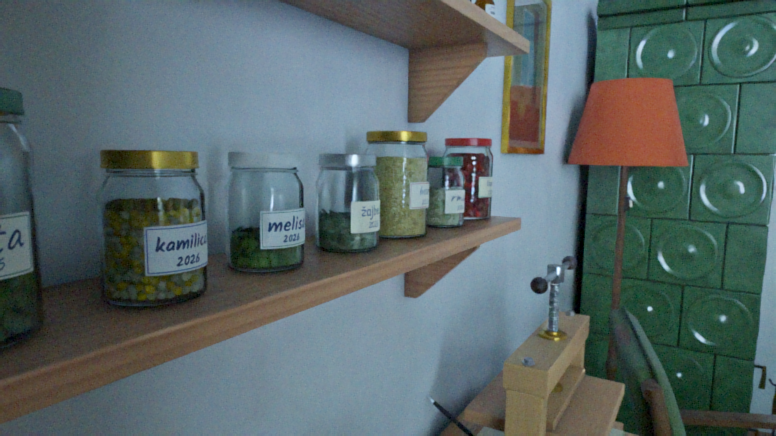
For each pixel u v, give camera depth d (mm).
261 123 606
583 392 992
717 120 1828
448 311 1111
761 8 1725
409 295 928
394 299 906
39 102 404
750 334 1833
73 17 420
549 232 1812
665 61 1893
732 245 1840
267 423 652
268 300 394
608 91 1690
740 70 1780
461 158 786
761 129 1765
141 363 307
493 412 909
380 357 880
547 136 1694
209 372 567
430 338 1044
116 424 478
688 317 1929
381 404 895
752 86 1767
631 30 1943
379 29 744
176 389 532
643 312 2005
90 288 411
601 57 2005
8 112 281
